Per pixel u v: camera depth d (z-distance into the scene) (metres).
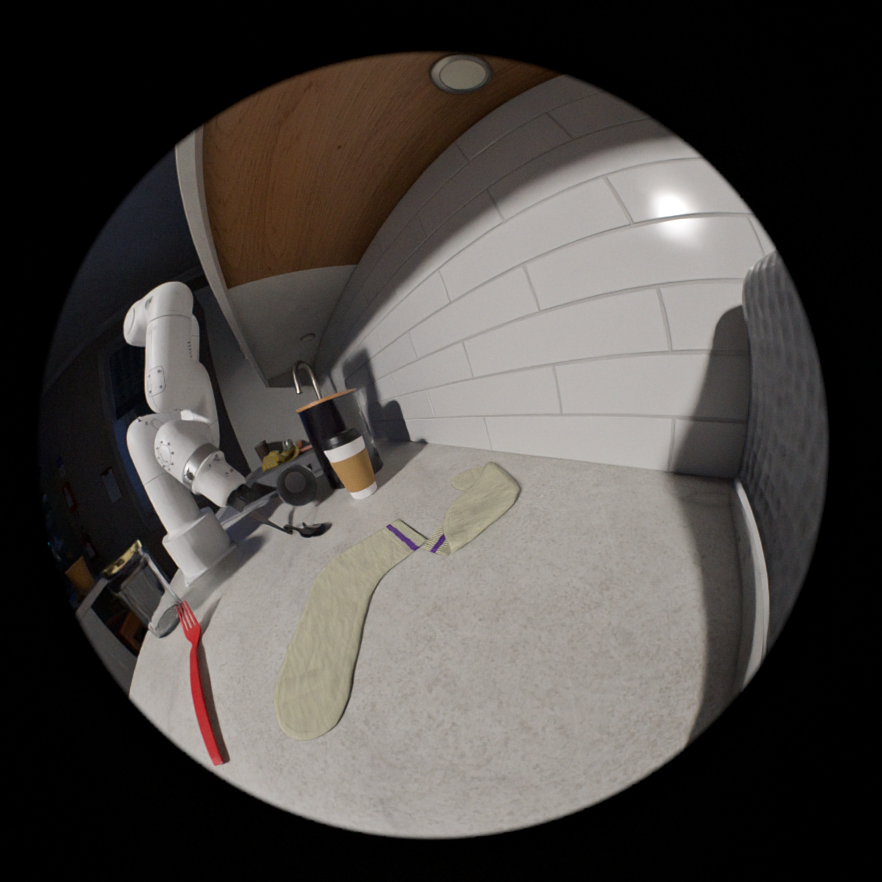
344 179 0.155
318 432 0.367
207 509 0.277
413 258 0.294
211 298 0.777
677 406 0.126
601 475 0.199
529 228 0.153
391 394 0.557
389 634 0.115
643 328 0.126
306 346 0.887
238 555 0.245
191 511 0.224
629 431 0.176
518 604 0.113
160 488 0.177
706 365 0.088
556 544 0.147
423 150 0.130
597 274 0.134
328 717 0.054
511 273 0.200
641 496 0.146
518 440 0.307
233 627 0.116
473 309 0.266
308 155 0.087
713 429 0.098
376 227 0.303
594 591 0.098
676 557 0.080
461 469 0.331
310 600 0.151
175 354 0.154
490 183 0.141
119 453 0.680
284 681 0.074
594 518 0.153
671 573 0.074
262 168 0.072
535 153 0.082
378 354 0.524
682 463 0.134
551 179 0.098
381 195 0.215
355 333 0.580
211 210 0.083
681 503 0.112
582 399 0.209
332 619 0.130
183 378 0.175
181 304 0.140
